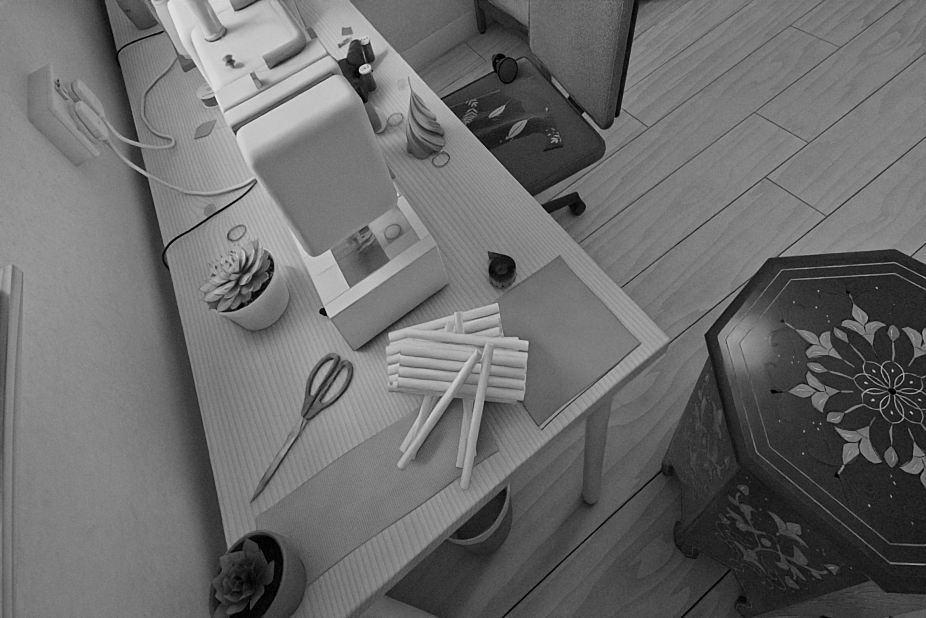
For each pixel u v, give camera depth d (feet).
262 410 2.139
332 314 1.974
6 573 0.961
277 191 1.523
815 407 2.186
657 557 3.639
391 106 3.165
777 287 2.515
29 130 2.389
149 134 3.505
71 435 1.602
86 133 2.615
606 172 5.771
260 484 1.948
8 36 2.716
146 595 1.556
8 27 2.776
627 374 1.903
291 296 2.459
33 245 1.938
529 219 2.424
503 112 4.286
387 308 2.132
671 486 3.865
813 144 5.378
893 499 1.962
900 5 6.249
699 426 2.826
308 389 2.131
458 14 7.620
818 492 2.018
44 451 1.470
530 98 4.311
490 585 3.747
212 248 2.759
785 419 2.181
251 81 1.639
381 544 1.749
